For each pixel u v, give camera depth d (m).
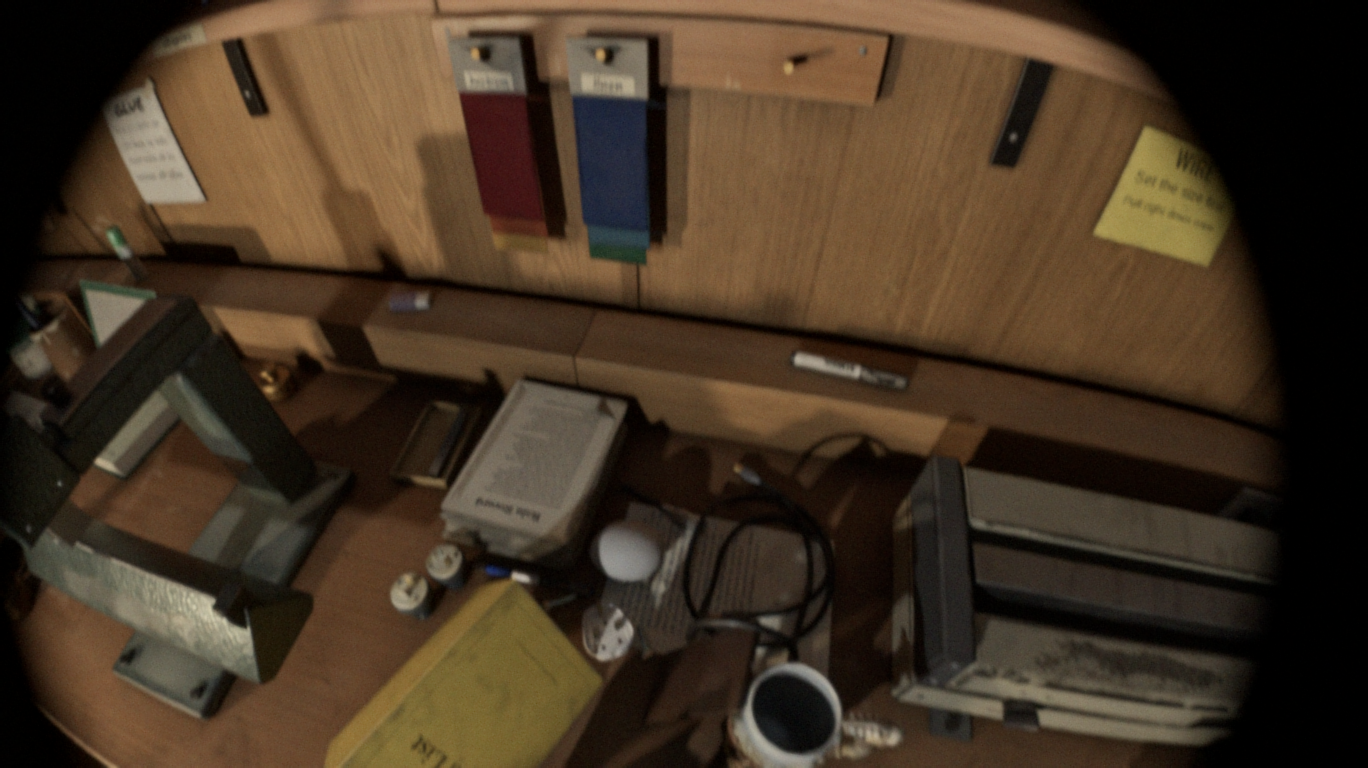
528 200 0.603
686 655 0.507
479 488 0.611
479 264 0.757
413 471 0.699
